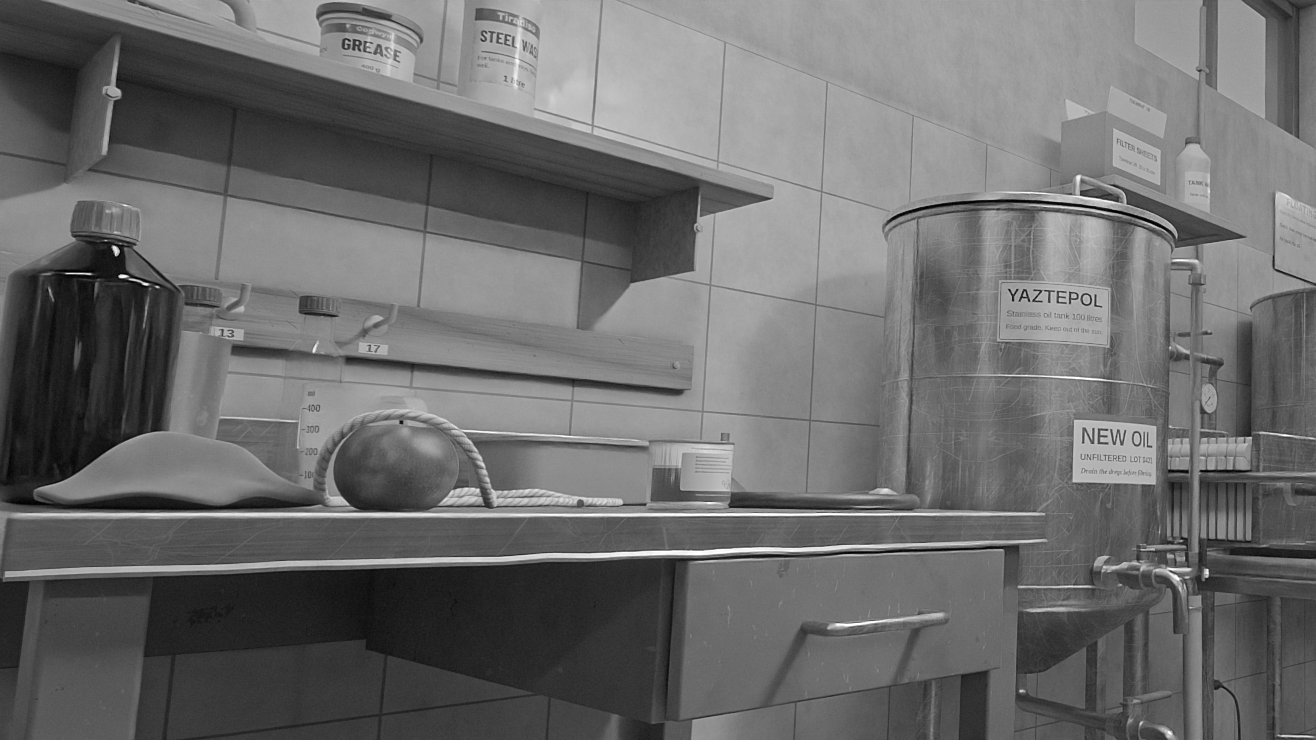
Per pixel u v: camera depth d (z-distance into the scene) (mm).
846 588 979
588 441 1128
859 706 1873
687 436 1639
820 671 952
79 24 997
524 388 1452
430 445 752
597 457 1142
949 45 2133
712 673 868
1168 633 2633
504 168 1424
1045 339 1549
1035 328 1548
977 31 2200
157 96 1163
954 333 1563
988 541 1128
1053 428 1539
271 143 1242
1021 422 1533
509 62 1322
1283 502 2097
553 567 979
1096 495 1556
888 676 1013
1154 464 1653
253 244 1223
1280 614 2932
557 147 1332
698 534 867
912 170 2036
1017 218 1565
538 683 975
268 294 1218
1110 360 1589
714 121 1704
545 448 1099
